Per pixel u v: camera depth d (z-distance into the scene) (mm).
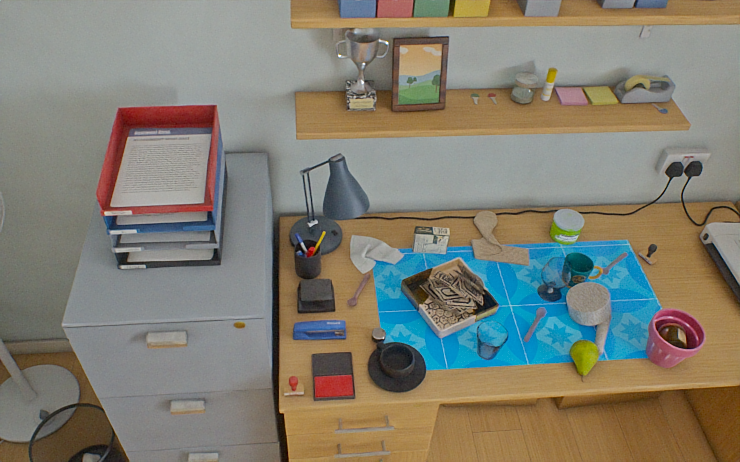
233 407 1863
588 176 2216
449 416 2515
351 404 1716
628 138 2109
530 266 2077
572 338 1889
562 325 1920
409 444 1942
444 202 2244
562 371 1811
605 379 1798
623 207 2290
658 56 1894
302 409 1707
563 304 1975
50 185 2038
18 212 2106
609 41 1843
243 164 1950
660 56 1894
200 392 1792
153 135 1723
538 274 2055
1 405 2446
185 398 1806
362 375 1777
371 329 1884
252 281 1638
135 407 1816
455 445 2433
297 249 1990
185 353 1651
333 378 1751
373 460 1998
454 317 1905
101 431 2287
